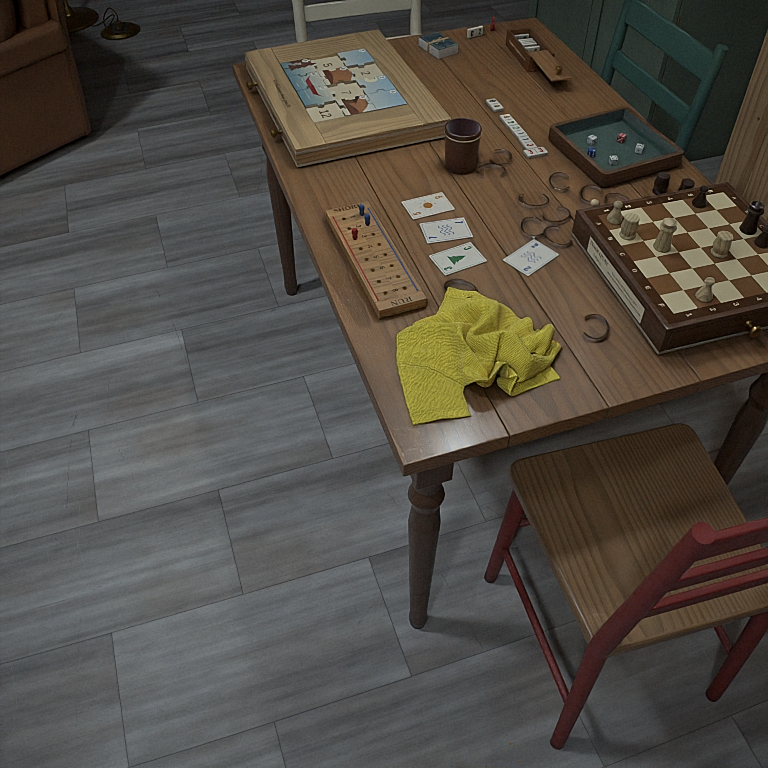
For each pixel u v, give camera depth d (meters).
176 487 1.995
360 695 1.646
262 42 3.628
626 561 1.358
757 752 1.556
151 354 2.303
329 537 1.898
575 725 1.600
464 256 1.444
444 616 1.762
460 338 1.238
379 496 1.975
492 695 1.643
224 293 2.476
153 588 1.810
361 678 1.670
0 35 2.573
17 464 2.043
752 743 1.568
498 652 1.706
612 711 1.618
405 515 1.938
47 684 1.658
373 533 1.905
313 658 1.699
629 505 1.434
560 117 1.772
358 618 1.761
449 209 1.539
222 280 2.517
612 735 1.585
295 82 1.787
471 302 1.299
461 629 1.742
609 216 1.408
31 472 2.026
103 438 2.099
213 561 1.856
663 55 2.561
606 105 1.808
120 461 2.049
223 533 1.906
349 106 1.713
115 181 2.890
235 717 1.615
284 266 2.375
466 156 1.585
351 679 1.668
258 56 1.875
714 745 1.567
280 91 1.760
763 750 1.558
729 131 2.908
